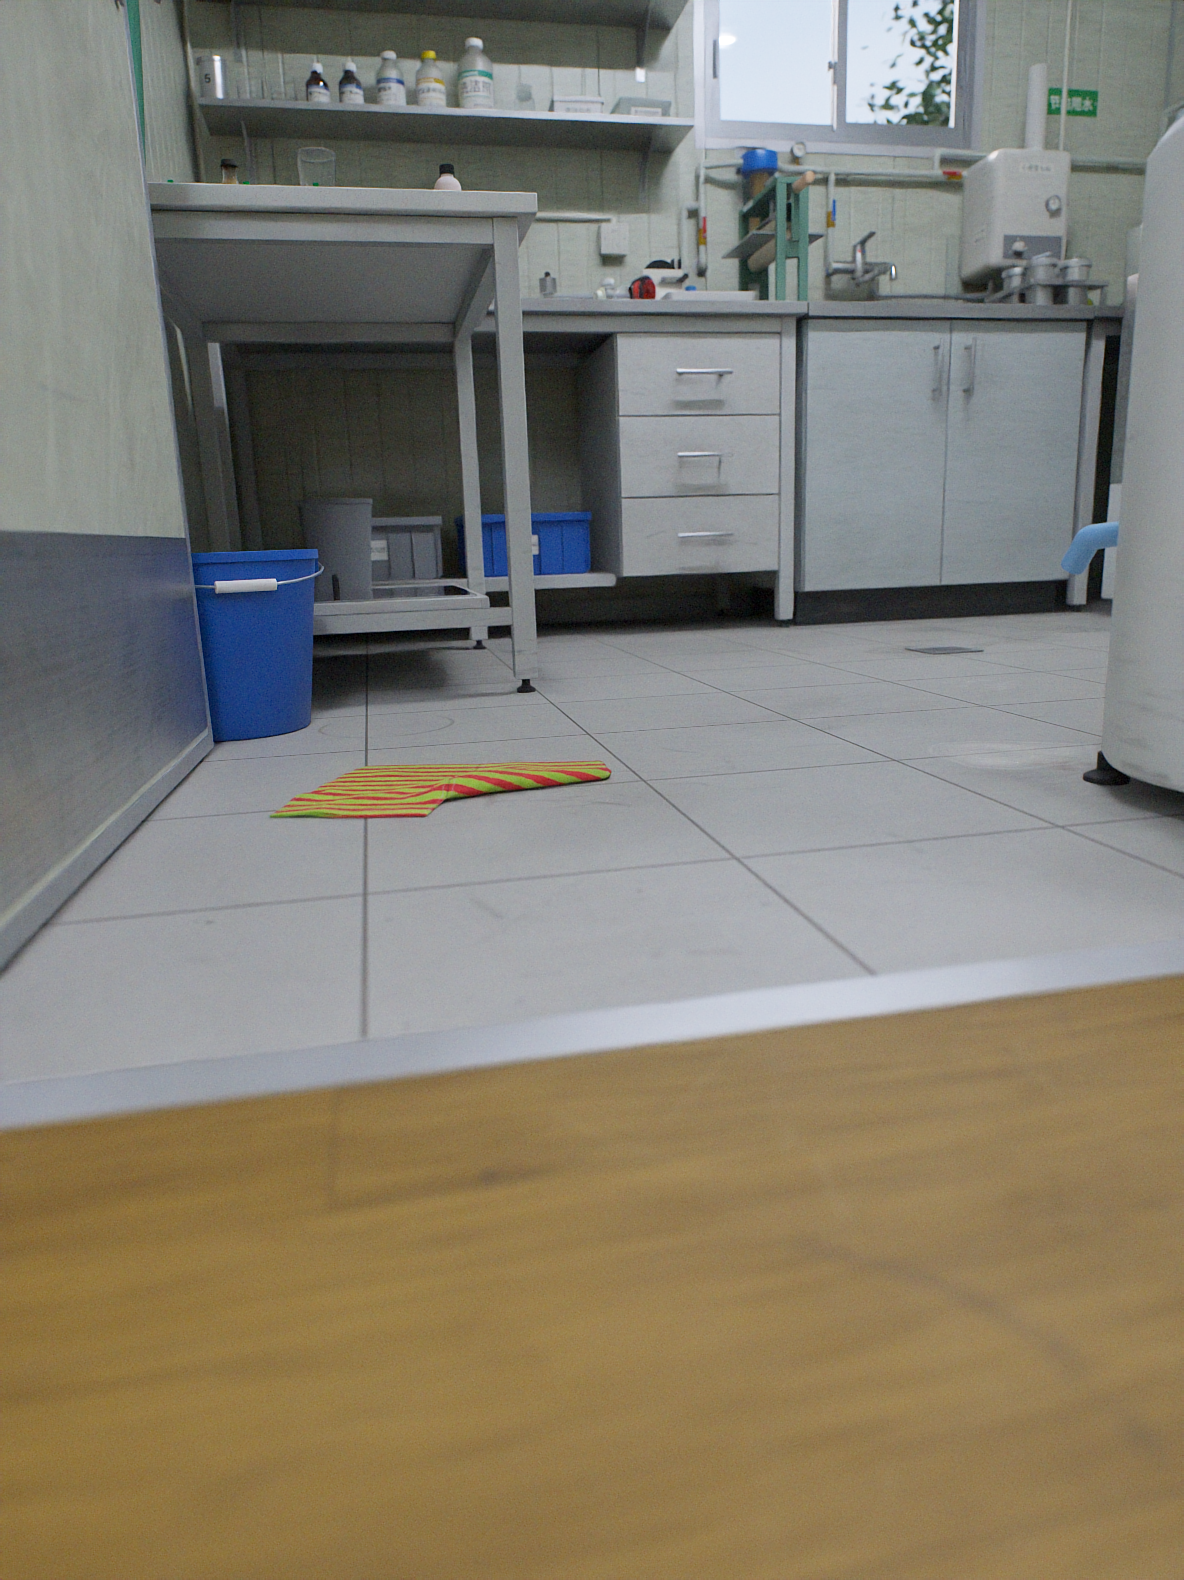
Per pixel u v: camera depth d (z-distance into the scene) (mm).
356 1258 390
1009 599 3112
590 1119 479
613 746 1340
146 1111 498
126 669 991
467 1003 604
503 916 743
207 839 970
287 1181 439
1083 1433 303
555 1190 427
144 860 910
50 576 798
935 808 990
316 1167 448
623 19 3013
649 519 2791
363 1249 395
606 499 2924
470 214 1649
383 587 2454
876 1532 276
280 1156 458
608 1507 286
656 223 3202
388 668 2292
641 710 1614
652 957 661
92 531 926
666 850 887
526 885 809
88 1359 345
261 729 1483
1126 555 952
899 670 1970
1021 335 2877
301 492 3164
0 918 669
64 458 863
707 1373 330
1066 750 1223
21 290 789
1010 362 2888
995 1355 333
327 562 2324
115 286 1063
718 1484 291
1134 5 3352
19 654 724
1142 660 928
